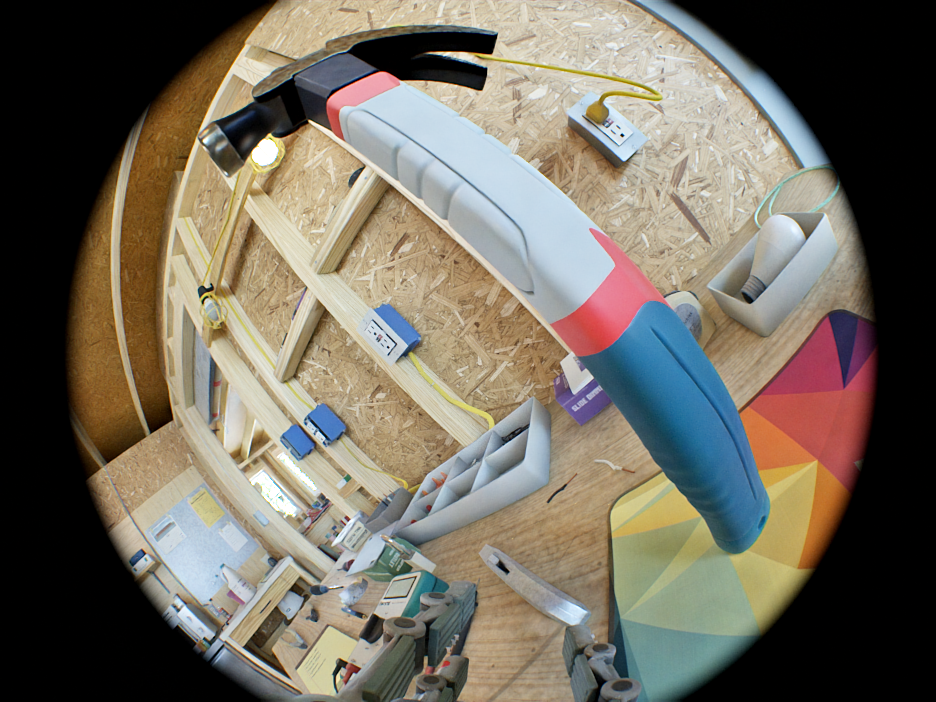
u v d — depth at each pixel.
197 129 0.584
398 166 0.074
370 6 0.283
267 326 0.779
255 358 0.738
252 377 0.886
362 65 0.067
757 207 0.273
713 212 0.311
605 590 0.135
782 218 0.136
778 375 0.129
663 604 0.093
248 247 0.703
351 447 0.805
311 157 0.549
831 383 0.077
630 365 0.071
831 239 0.093
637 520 0.165
